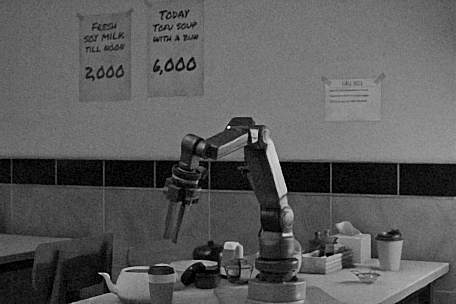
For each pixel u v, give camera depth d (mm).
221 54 3308
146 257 2922
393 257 2719
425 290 2844
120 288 2177
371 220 3031
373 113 3029
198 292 2350
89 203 3597
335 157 3099
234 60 3283
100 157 3578
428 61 2937
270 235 2190
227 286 2446
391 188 2996
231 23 3286
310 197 3137
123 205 3518
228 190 3290
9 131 3806
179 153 3401
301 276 2623
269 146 2125
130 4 3499
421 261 2936
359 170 3049
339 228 2963
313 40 3132
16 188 3781
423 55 2945
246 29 3257
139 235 3484
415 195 2956
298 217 3160
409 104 2970
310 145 3143
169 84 3416
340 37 3084
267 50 3218
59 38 3670
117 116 3536
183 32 3384
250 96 3253
